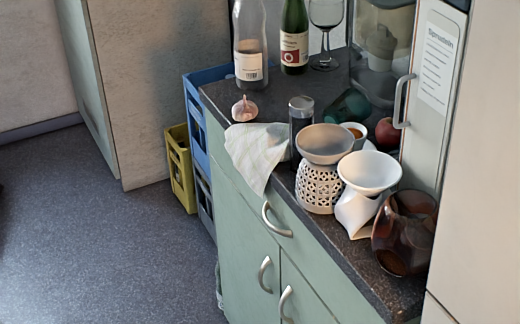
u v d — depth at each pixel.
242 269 1.796
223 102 1.583
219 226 1.876
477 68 0.737
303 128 1.257
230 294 1.987
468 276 0.868
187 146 2.654
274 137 1.402
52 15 2.860
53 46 2.933
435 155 1.091
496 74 0.713
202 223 2.602
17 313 2.275
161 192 2.758
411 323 1.122
